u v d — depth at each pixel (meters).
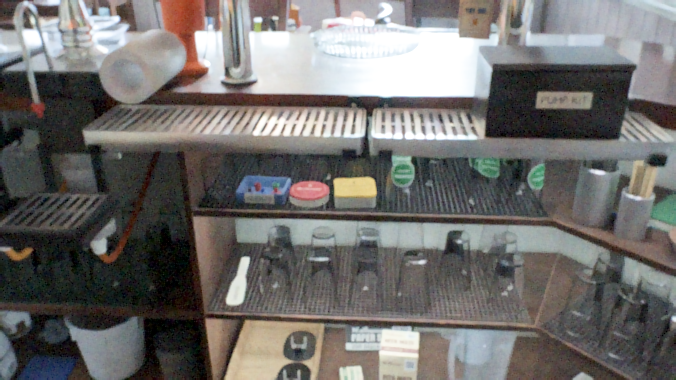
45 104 1.128
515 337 1.903
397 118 1.064
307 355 1.816
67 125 1.143
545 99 0.936
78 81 1.076
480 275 1.652
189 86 1.172
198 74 1.254
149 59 1.047
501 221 1.339
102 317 1.831
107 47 1.253
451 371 1.766
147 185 1.540
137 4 5.783
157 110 1.133
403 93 1.114
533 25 5.582
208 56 1.413
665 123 1.052
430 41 1.550
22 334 1.933
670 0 3.088
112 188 1.792
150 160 1.741
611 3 3.884
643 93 1.100
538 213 1.351
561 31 4.955
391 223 1.770
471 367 1.781
